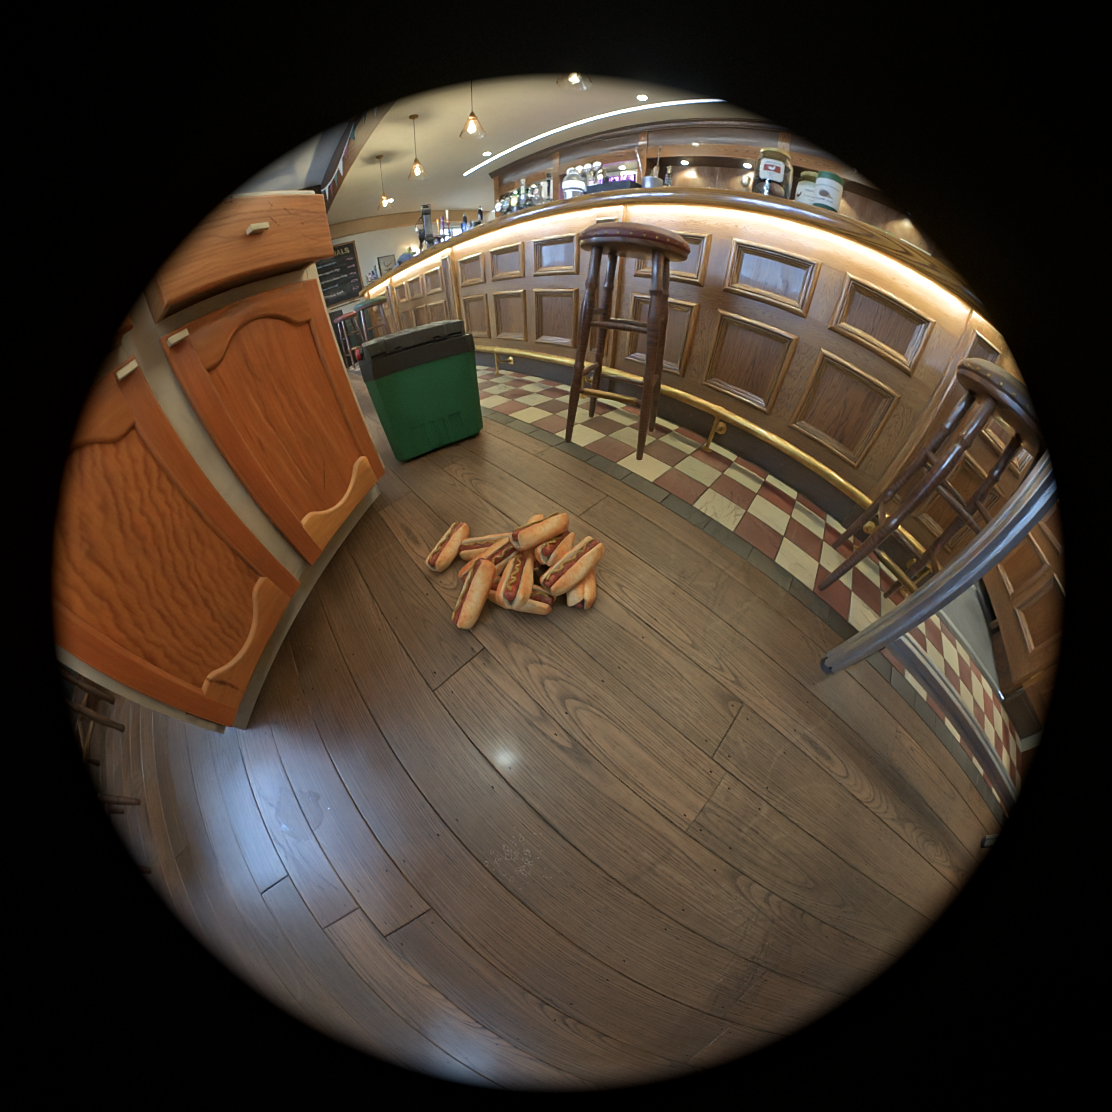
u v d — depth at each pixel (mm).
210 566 284
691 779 406
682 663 534
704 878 296
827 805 327
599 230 393
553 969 207
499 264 1089
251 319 198
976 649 433
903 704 410
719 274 584
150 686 149
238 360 221
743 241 424
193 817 209
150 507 151
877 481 627
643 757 435
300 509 483
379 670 515
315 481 508
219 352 174
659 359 816
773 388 754
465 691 502
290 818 309
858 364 463
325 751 406
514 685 512
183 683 216
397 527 753
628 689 512
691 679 514
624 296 887
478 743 448
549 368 1451
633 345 1045
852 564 519
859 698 447
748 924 220
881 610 587
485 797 394
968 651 441
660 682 513
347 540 729
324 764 391
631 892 296
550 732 463
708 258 558
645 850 339
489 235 936
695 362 917
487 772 420
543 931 255
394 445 873
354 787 376
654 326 589
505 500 809
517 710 485
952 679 402
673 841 344
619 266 769
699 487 870
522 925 261
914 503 323
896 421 461
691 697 493
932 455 281
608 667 533
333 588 630
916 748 330
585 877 316
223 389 219
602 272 833
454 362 760
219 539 297
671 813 374
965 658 428
